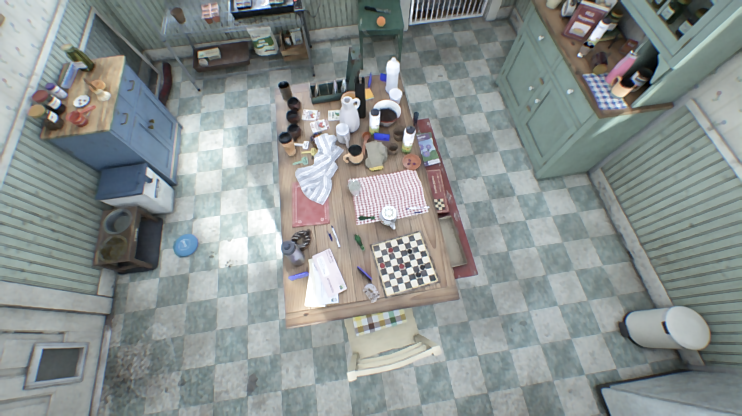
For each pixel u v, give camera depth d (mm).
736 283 1737
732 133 1661
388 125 1976
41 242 1870
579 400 2023
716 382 1676
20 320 1703
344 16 3182
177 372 2121
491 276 2351
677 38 1580
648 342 2032
